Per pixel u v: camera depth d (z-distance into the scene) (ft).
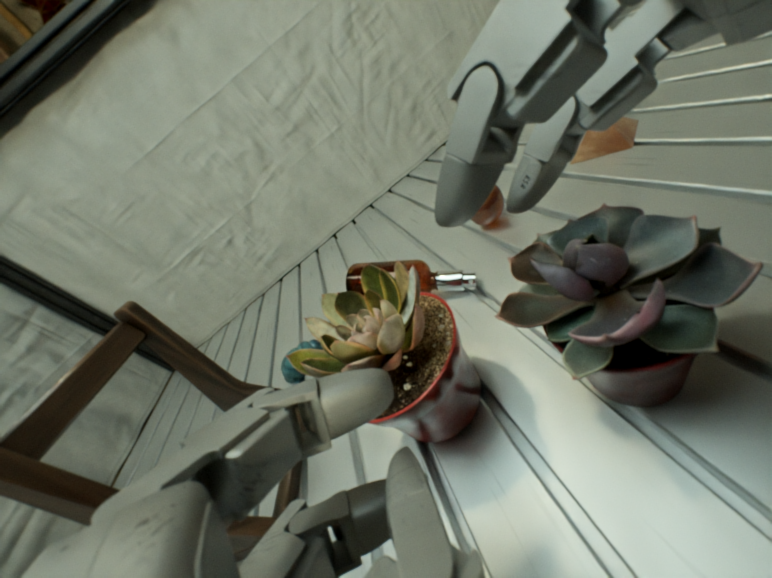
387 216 2.032
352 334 0.611
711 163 0.810
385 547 0.627
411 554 0.242
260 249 2.360
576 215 0.975
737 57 1.048
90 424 1.742
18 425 0.532
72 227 1.927
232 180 2.081
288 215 2.293
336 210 2.396
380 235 1.855
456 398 0.627
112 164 1.845
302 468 0.925
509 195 0.509
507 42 0.270
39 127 1.687
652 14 0.318
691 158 0.861
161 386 2.294
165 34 1.692
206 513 0.229
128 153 1.854
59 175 1.796
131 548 0.190
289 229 2.339
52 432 0.562
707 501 0.425
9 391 1.554
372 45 2.002
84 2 1.470
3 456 0.484
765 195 0.677
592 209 0.951
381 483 0.447
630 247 0.463
